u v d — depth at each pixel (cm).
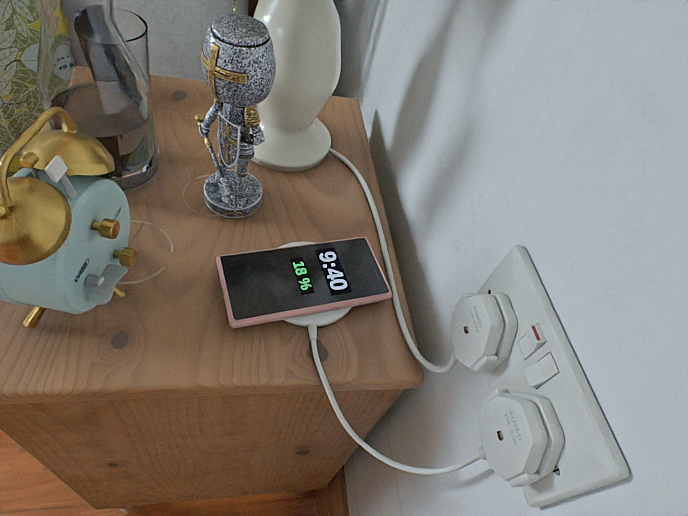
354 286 41.3
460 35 40.9
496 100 34.9
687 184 20.1
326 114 60.0
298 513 86.2
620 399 23.1
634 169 22.7
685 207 20.1
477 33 38.0
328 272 41.6
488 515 34.4
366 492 64.2
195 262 41.8
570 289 26.7
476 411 36.3
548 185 28.8
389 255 47.0
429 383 45.0
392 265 46.2
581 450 24.3
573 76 27.0
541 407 26.3
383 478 57.4
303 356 38.2
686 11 20.5
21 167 72.6
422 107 48.8
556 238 27.9
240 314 37.3
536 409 26.3
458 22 41.4
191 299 39.4
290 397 41.4
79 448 45.9
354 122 60.1
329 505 77.1
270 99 45.9
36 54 62.1
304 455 58.2
